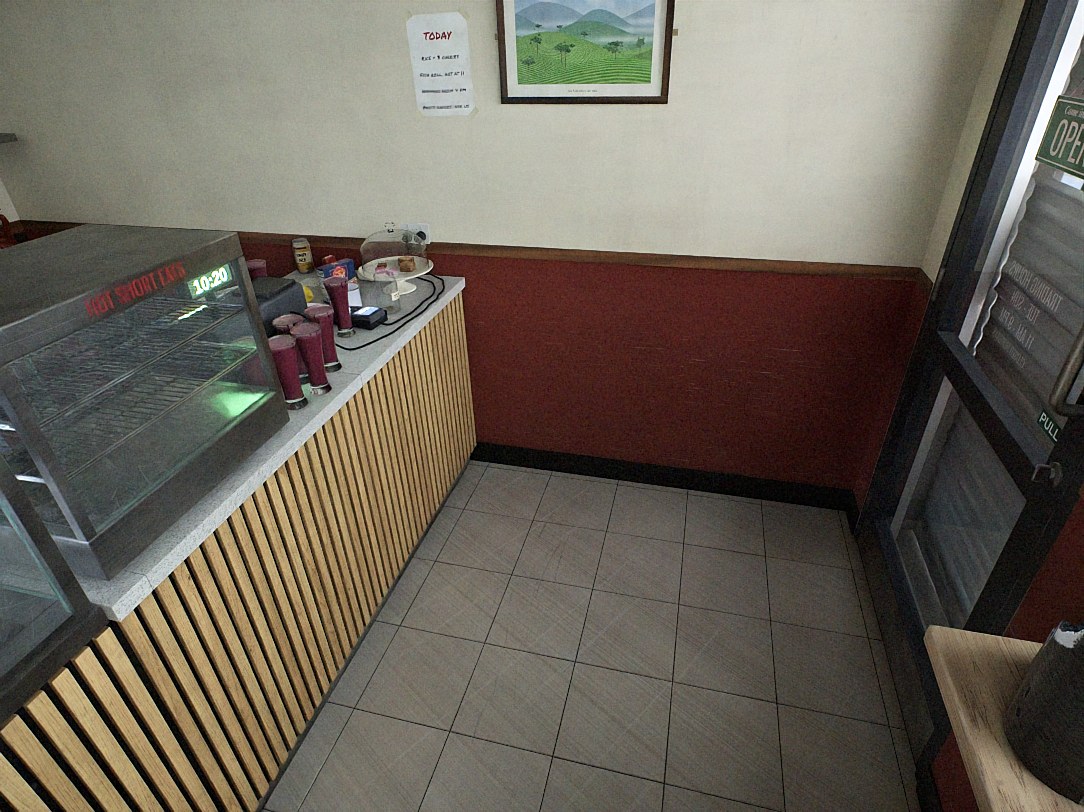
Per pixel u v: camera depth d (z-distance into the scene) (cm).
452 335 235.2
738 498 257.4
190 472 117.7
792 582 217.5
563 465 272.9
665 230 210.5
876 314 207.4
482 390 263.9
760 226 202.2
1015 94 147.1
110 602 101.2
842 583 216.6
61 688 95.2
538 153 207.8
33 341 87.0
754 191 197.3
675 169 199.8
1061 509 112.0
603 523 245.9
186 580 117.7
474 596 215.1
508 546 236.0
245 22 209.6
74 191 263.4
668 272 217.7
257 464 133.7
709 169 197.3
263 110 224.0
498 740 170.7
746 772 161.9
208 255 116.2
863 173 187.2
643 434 255.1
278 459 138.2
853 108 179.4
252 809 145.5
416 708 179.4
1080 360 102.9
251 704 142.6
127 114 238.5
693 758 165.3
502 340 248.7
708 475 256.5
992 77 160.1
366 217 235.7
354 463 174.2
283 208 242.6
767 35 175.5
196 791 126.5
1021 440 130.2
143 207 258.8
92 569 102.4
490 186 217.7
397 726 174.9
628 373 242.2
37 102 245.6
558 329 239.9
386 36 200.8
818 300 209.8
